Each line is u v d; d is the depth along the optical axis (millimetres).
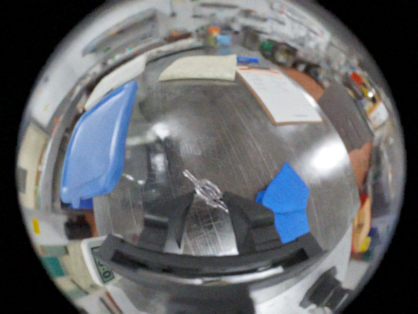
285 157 182
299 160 179
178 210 84
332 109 929
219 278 54
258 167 178
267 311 102
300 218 143
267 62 335
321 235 126
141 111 233
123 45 858
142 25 639
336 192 150
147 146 197
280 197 146
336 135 201
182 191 169
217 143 193
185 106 226
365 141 459
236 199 103
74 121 979
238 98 231
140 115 228
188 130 204
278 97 231
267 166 178
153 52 420
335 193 150
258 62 325
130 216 156
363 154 1102
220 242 143
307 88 1724
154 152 192
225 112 216
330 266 119
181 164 183
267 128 202
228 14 810
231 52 368
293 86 261
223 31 1138
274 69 303
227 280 119
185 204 104
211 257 51
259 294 100
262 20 863
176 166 182
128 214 157
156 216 65
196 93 241
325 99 978
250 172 175
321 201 149
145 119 222
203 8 621
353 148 805
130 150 197
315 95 1650
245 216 74
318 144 190
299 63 1988
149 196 167
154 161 187
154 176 178
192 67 272
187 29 1118
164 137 202
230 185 170
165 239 56
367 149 1153
